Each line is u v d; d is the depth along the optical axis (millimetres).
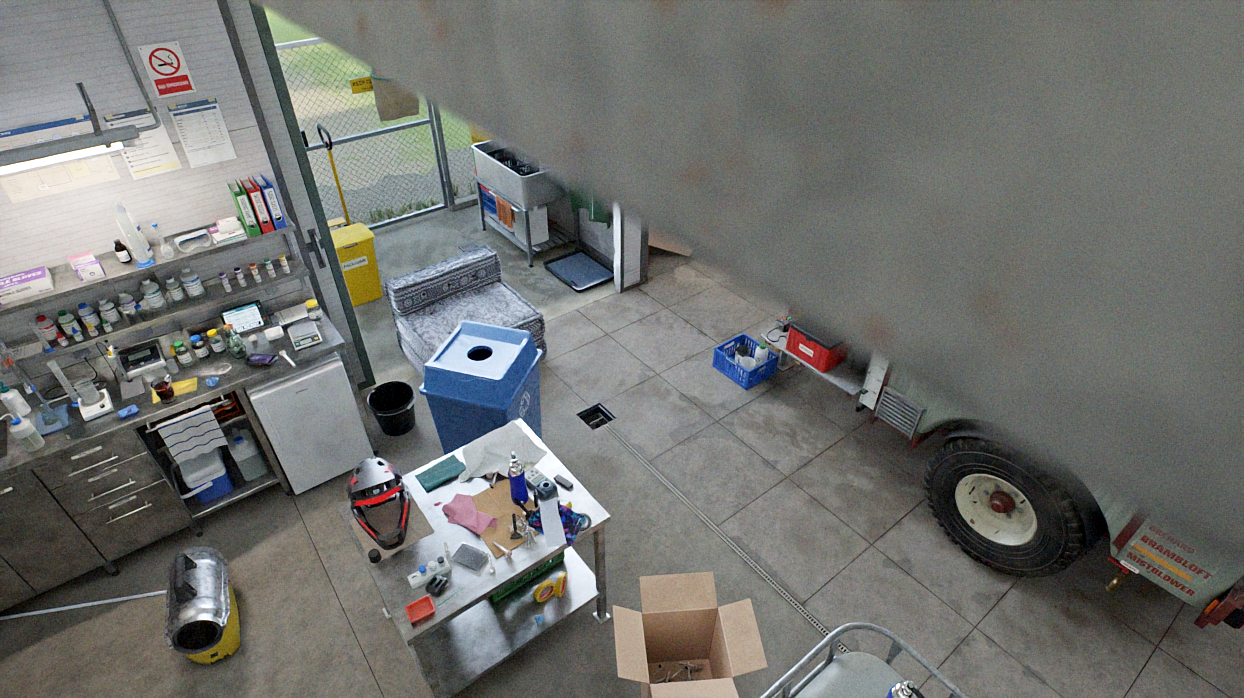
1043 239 51
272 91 3247
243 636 3081
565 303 5332
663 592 2743
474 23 112
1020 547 3132
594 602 3223
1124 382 50
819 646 1872
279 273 3491
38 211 2818
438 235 6278
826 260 70
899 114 57
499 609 2928
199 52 2896
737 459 3971
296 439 3526
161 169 3025
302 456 3604
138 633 3088
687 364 4699
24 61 2550
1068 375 53
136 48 2751
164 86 2876
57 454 2839
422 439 4118
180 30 2814
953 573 3333
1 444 3030
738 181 76
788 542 3495
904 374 68
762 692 2870
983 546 3301
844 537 3517
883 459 3962
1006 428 60
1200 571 2509
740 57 69
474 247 6086
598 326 5075
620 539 3518
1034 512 3005
